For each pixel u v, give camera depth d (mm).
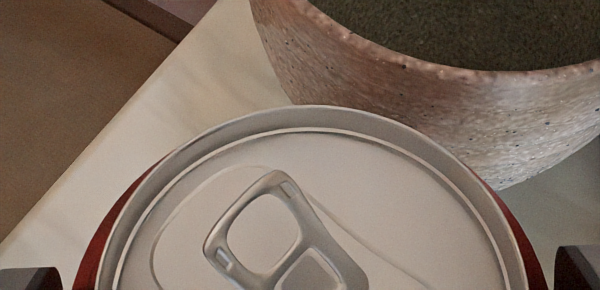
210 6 933
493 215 123
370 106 158
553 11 222
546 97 146
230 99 254
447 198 126
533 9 227
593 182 242
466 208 126
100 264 119
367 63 146
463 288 121
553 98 146
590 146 247
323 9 224
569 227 237
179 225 125
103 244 130
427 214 125
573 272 122
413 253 123
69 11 726
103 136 251
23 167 650
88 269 130
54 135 661
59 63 688
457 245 123
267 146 130
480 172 176
